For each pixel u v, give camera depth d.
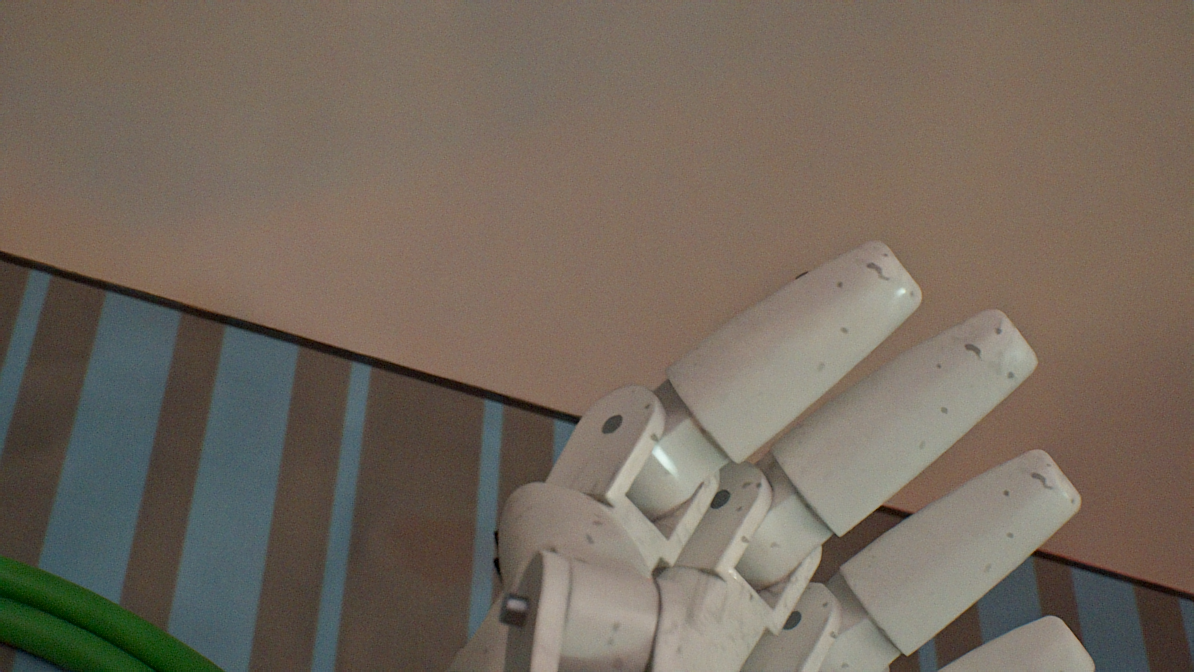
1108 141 0.810
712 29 0.784
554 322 0.862
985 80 0.795
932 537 0.316
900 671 0.856
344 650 0.773
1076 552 0.931
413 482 0.837
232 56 0.793
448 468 0.848
